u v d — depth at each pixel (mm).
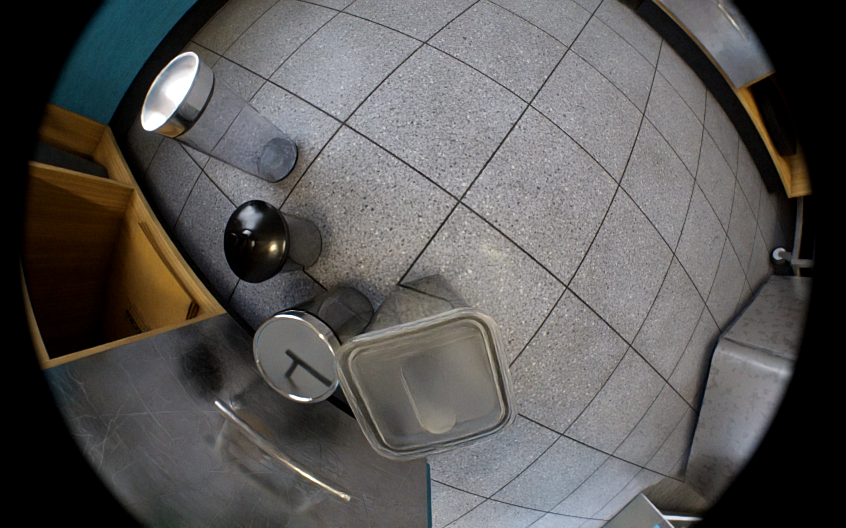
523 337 436
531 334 436
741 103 358
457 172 445
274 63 458
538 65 450
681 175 439
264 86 456
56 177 147
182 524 57
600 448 422
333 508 151
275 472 155
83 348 276
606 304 435
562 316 436
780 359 176
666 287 433
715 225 434
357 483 200
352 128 450
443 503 424
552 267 439
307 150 450
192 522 63
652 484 408
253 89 457
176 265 328
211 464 117
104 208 274
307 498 147
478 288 439
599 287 436
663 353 428
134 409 98
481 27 454
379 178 446
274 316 231
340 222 445
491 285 439
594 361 432
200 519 69
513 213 442
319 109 452
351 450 248
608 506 410
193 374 184
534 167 444
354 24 458
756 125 334
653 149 442
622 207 440
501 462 427
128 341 148
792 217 422
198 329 243
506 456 427
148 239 318
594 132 445
